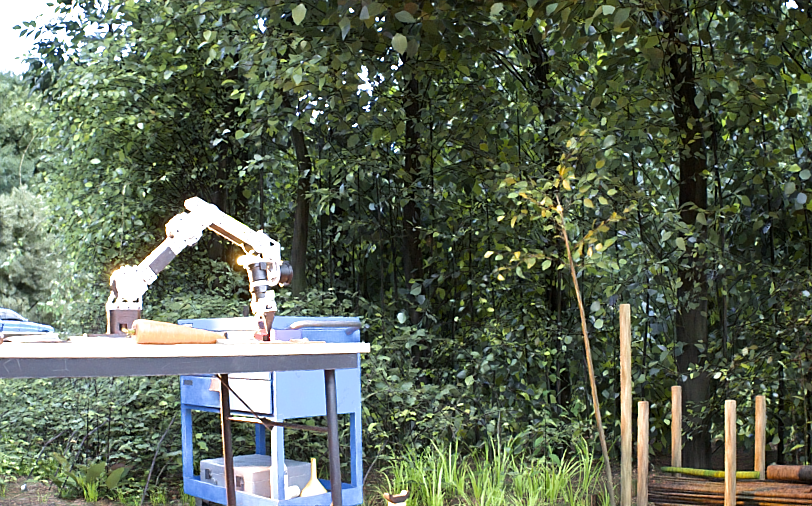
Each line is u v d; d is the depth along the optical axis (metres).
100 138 5.898
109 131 5.869
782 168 4.787
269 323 2.310
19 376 1.469
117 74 6.528
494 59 5.193
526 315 5.025
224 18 6.804
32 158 48.055
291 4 4.975
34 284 37.799
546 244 5.555
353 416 3.371
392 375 4.555
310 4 5.073
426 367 5.489
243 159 7.388
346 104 4.716
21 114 47.684
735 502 2.913
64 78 6.713
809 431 4.144
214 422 4.307
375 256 5.981
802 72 4.818
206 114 6.283
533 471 3.530
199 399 3.441
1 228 36.198
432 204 5.482
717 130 11.702
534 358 5.100
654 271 4.288
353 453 3.357
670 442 5.009
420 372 5.547
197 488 3.449
